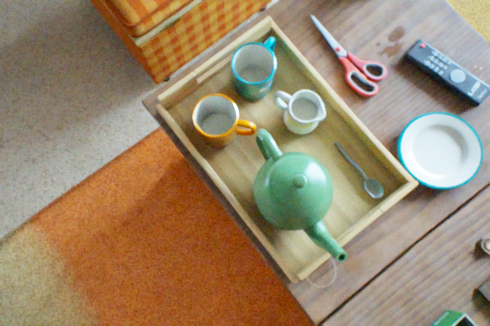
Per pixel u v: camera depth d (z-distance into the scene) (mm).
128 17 984
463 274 811
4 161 1324
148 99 883
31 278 1245
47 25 1417
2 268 1251
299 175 678
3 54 1396
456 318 745
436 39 909
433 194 842
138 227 1274
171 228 1272
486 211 835
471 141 844
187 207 1287
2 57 1394
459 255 818
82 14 1426
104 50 1400
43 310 1227
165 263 1252
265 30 867
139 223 1277
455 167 842
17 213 1291
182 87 824
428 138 854
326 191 723
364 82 884
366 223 760
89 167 1320
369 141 832
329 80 892
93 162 1323
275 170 726
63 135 1341
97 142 1336
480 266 814
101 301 1230
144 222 1277
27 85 1375
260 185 744
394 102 881
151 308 1227
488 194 842
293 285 806
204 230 1270
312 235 761
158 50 1124
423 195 841
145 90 1372
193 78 824
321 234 750
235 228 1272
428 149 850
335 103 848
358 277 809
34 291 1238
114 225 1275
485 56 901
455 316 754
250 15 1311
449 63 877
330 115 868
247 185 838
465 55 901
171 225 1274
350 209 828
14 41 1405
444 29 914
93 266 1251
